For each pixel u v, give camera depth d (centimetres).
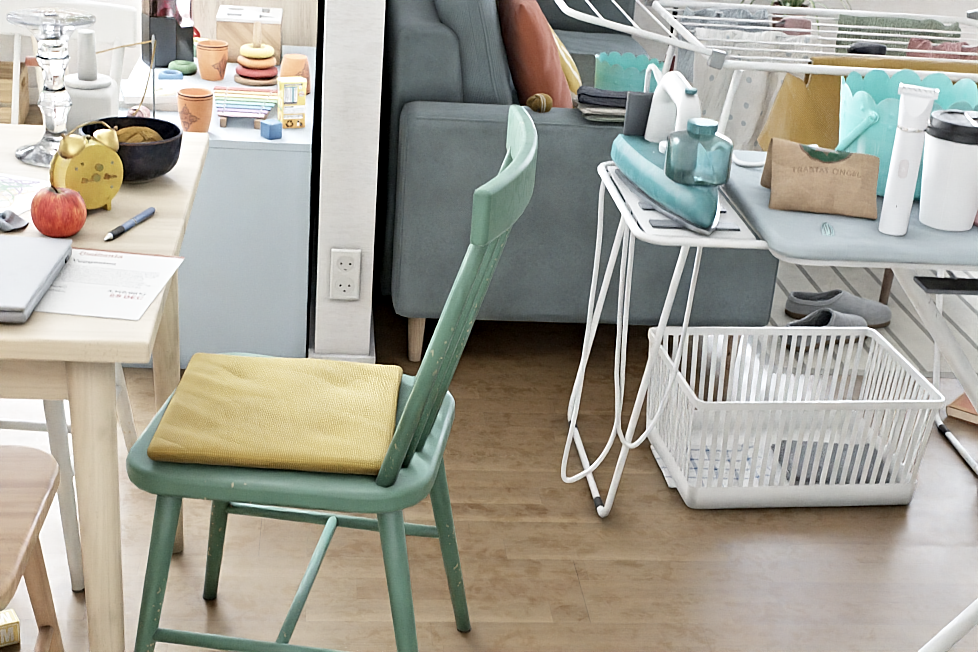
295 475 194.6
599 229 202.8
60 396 168.3
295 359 222.7
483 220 173.4
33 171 212.8
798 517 288.0
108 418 169.1
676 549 273.3
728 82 272.2
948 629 206.4
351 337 327.9
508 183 177.3
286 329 328.3
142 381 322.0
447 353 190.8
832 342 317.5
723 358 314.2
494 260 191.1
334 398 211.0
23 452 194.9
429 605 250.1
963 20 299.3
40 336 159.9
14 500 183.3
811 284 409.9
